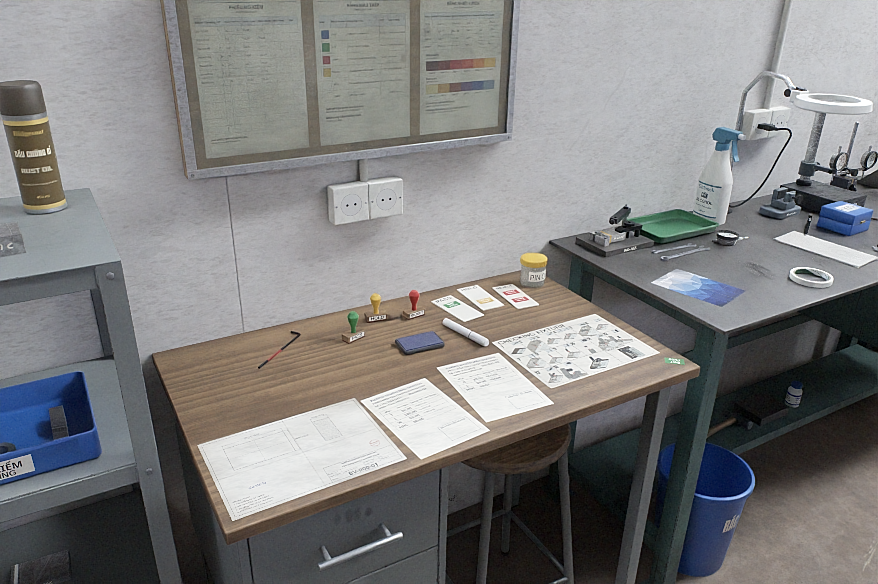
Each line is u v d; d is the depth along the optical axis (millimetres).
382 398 1368
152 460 1164
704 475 2077
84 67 1249
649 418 1575
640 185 2055
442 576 1382
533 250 1944
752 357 2716
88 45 1240
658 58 1904
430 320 1665
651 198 2099
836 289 1691
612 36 1799
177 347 1536
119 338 1059
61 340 1409
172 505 1682
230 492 1123
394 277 1749
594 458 2188
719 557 1962
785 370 2879
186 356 1499
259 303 1593
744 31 2026
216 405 1339
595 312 1717
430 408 1340
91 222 1155
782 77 1940
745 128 2165
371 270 1708
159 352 1512
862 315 2346
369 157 1548
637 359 1517
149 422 1135
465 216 1786
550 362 1500
